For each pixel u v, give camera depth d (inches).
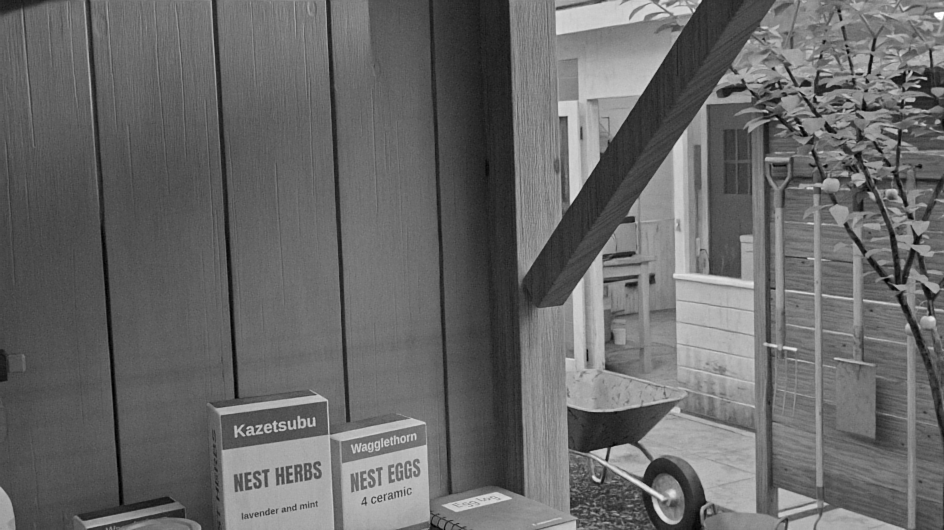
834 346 183.71
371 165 48.08
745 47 109.39
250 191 45.56
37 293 41.86
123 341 43.51
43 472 42.41
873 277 175.96
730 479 239.83
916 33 110.98
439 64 49.32
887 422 176.00
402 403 49.60
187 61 43.96
